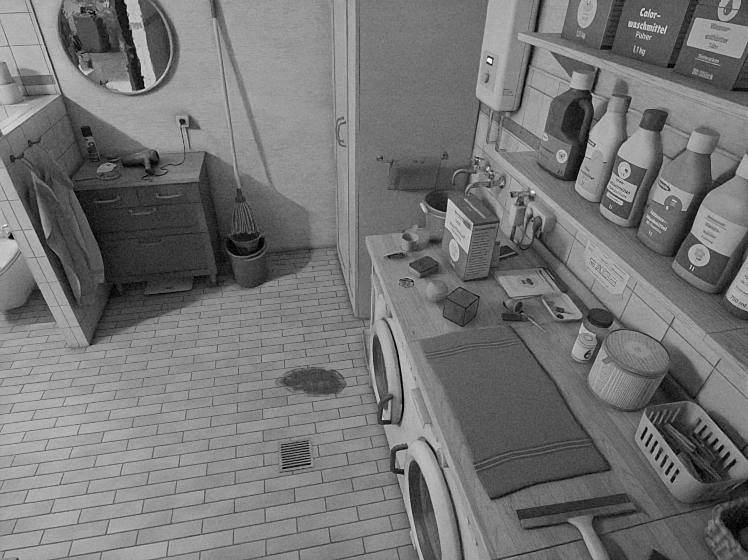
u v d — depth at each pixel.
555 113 1.284
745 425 0.989
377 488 1.898
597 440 1.070
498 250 1.618
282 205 3.160
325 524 1.771
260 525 1.762
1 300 2.445
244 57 2.571
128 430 2.095
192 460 1.981
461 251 1.551
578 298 1.518
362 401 2.268
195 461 1.977
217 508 1.811
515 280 1.581
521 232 1.884
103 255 2.665
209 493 1.861
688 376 1.131
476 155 2.231
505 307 1.471
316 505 1.833
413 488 1.515
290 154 2.959
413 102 2.063
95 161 2.637
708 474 0.945
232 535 1.727
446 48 1.953
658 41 0.916
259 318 2.762
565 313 1.446
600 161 1.149
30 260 2.164
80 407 2.191
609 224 1.109
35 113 2.183
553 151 1.317
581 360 1.265
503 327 1.384
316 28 2.559
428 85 2.031
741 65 0.737
